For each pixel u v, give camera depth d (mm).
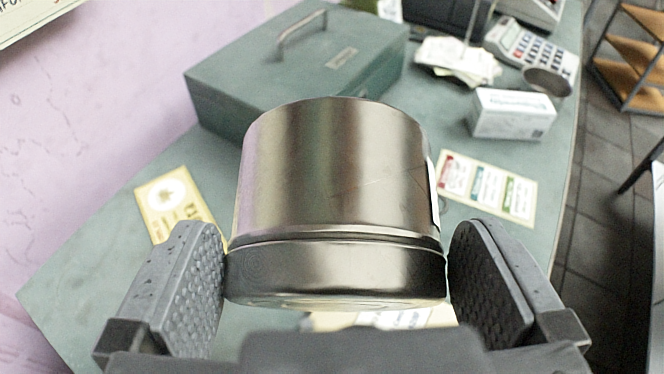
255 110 344
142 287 82
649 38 2479
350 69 382
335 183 109
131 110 397
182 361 59
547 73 496
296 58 395
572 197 1356
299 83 365
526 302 80
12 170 287
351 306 129
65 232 375
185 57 435
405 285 101
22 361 367
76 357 265
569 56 570
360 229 103
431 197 128
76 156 353
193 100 407
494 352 62
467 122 462
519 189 390
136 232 349
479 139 442
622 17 2713
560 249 1205
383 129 121
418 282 104
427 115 468
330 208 106
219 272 119
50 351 407
